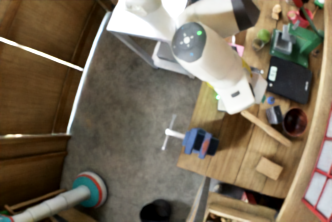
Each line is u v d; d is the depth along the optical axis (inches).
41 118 64.95
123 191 76.49
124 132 77.04
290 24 25.17
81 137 81.72
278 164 31.95
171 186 72.18
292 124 31.17
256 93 17.67
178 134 33.84
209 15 13.54
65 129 80.34
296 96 30.92
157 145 73.89
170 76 73.64
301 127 29.74
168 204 70.88
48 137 69.00
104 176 78.62
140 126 75.62
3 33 38.38
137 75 76.62
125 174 76.47
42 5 47.86
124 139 76.96
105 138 78.91
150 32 38.50
